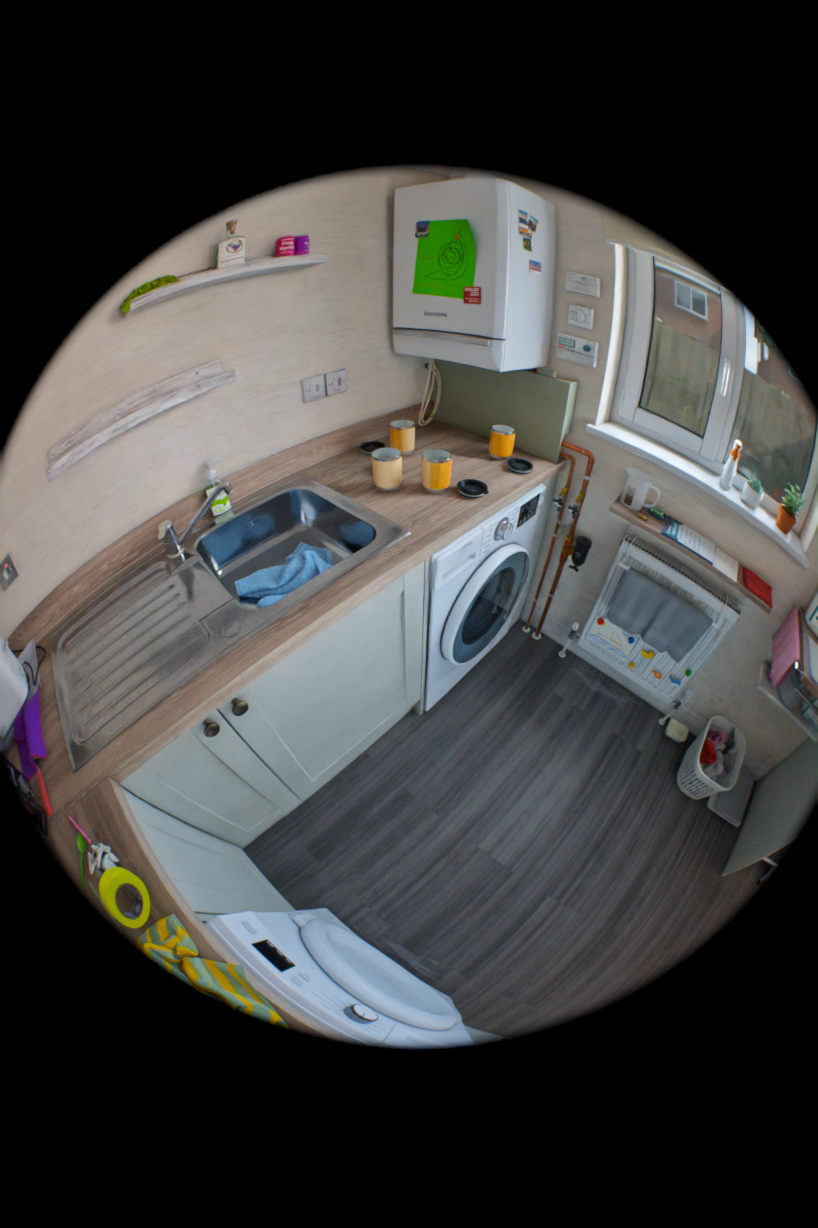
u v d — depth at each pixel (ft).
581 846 3.806
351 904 3.364
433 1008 1.564
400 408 4.553
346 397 3.877
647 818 3.933
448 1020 1.213
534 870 3.650
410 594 3.299
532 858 3.767
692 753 4.122
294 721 2.989
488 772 4.621
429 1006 1.601
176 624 2.409
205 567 2.855
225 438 3.096
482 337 3.051
